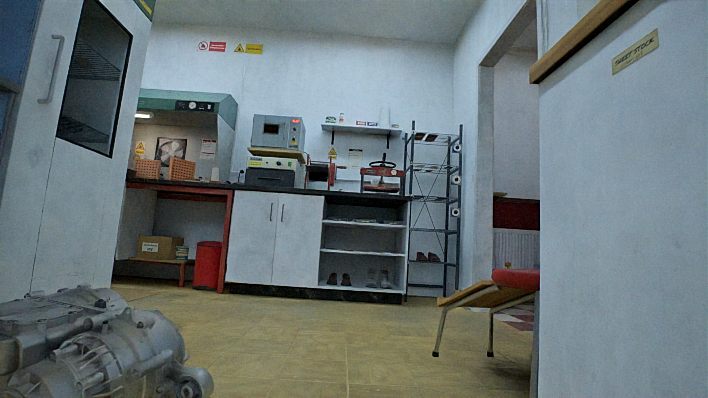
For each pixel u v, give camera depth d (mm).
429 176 3759
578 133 638
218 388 1067
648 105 484
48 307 800
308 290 2985
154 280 3404
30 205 1274
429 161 3780
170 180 2987
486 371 1389
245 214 2971
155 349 788
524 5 2316
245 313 2207
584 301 590
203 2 3515
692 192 410
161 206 3624
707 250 387
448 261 3645
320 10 3548
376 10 3493
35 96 1260
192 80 3812
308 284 2914
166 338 842
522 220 3730
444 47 3959
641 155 492
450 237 3637
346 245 3588
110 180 1734
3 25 1147
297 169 3328
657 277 451
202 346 1470
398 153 3780
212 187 2995
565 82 687
